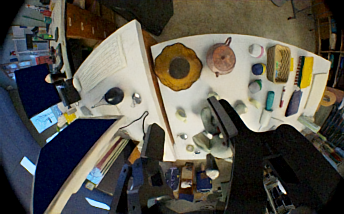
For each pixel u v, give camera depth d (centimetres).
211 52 20.6
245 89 27.2
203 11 61.8
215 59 20.8
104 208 93.7
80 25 27.7
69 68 31.8
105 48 19.6
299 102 17.8
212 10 58.5
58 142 10.6
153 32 76.5
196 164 212.4
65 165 5.2
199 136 28.2
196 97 32.8
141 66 23.6
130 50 21.4
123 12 37.0
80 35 32.8
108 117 21.4
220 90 29.7
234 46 21.0
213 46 20.2
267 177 103.4
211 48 20.5
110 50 20.1
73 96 31.3
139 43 20.3
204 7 58.3
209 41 22.3
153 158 5.6
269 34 49.2
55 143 9.9
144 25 61.2
